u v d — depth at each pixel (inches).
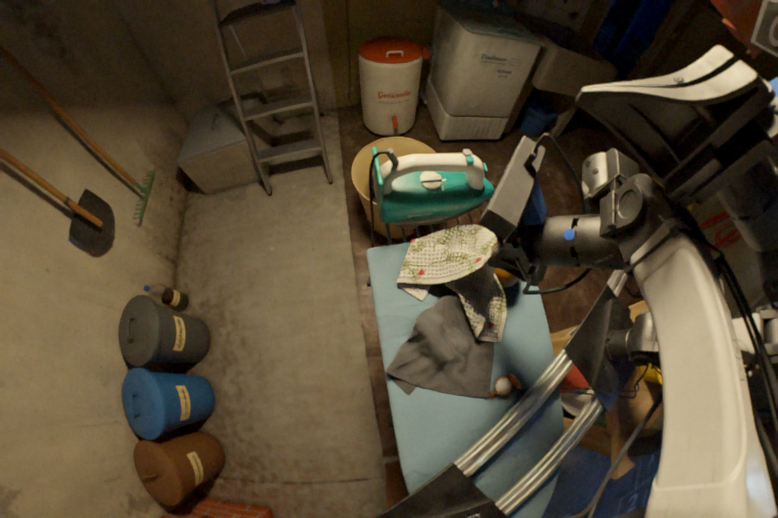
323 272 54.75
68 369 18.50
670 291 4.02
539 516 13.37
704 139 2.30
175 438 33.94
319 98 65.74
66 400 16.07
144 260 43.46
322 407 46.56
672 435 2.57
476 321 17.00
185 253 55.88
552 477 14.50
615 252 7.39
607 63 37.37
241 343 49.86
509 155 65.65
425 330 16.90
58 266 19.50
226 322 51.09
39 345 13.51
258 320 51.44
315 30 45.07
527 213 9.64
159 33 28.66
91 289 27.31
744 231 2.55
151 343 31.78
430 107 64.88
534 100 63.54
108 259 32.39
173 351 37.47
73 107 16.91
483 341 17.86
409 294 18.93
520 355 17.58
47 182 14.36
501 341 17.90
